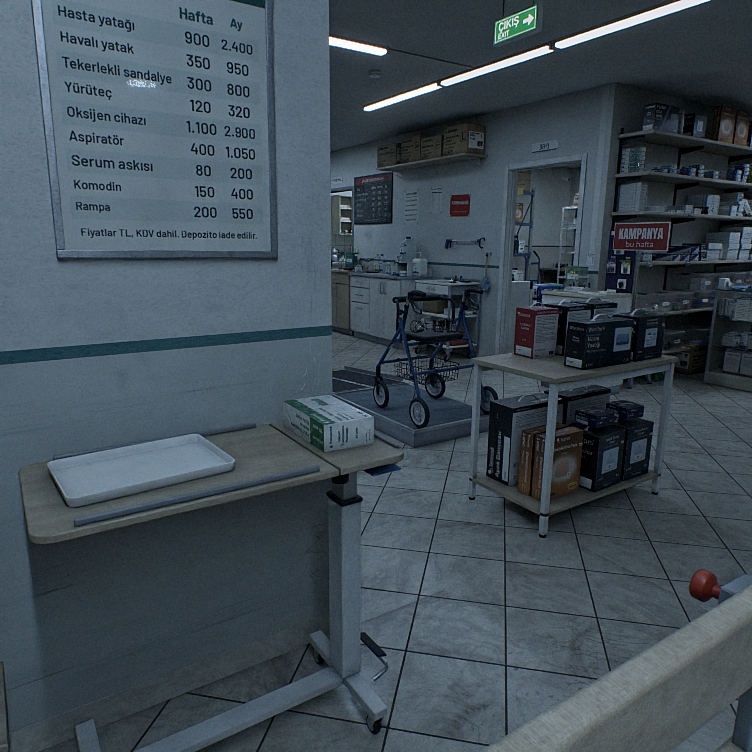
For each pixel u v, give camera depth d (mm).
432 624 2049
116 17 1307
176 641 1682
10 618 1429
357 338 8041
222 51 1442
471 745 1558
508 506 2969
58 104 1279
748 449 3822
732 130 5486
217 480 1249
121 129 1354
